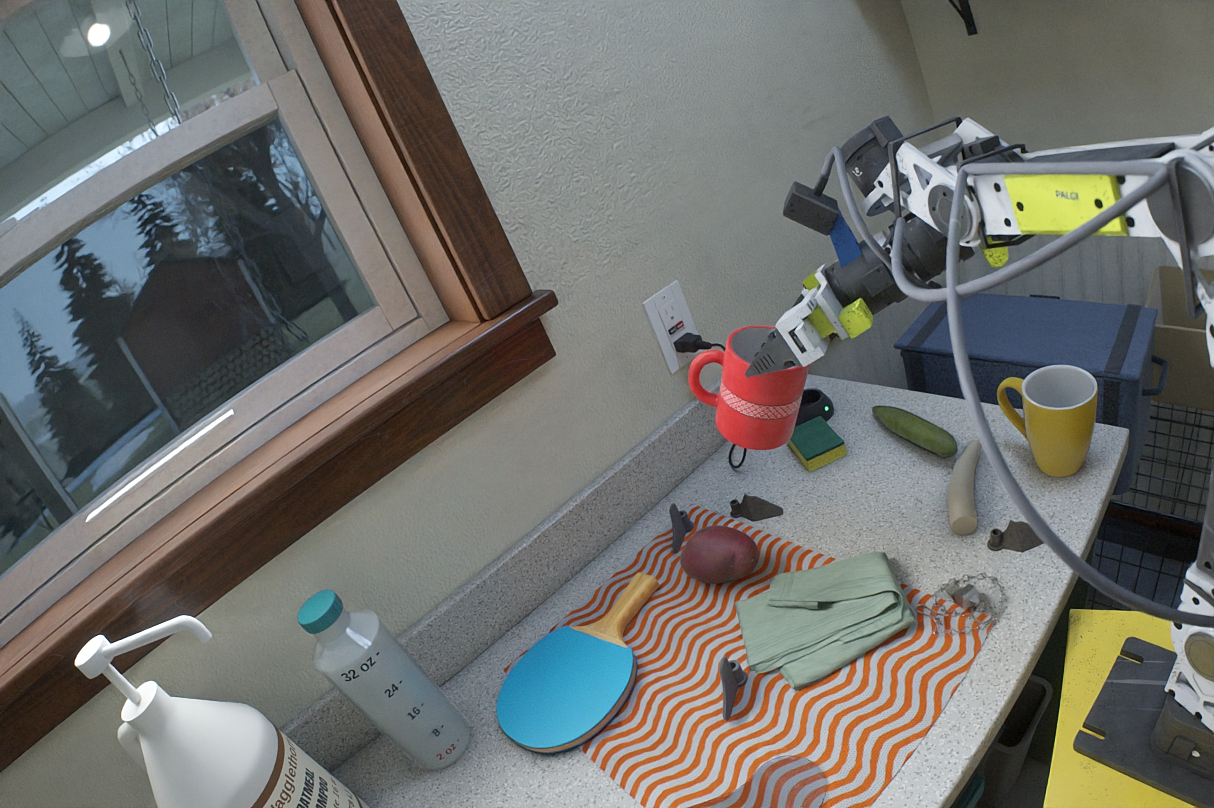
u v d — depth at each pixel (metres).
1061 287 1.241
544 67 0.706
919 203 0.416
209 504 0.579
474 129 0.671
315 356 0.711
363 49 0.564
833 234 0.491
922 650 0.522
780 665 0.572
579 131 0.750
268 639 0.616
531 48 0.691
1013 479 0.252
